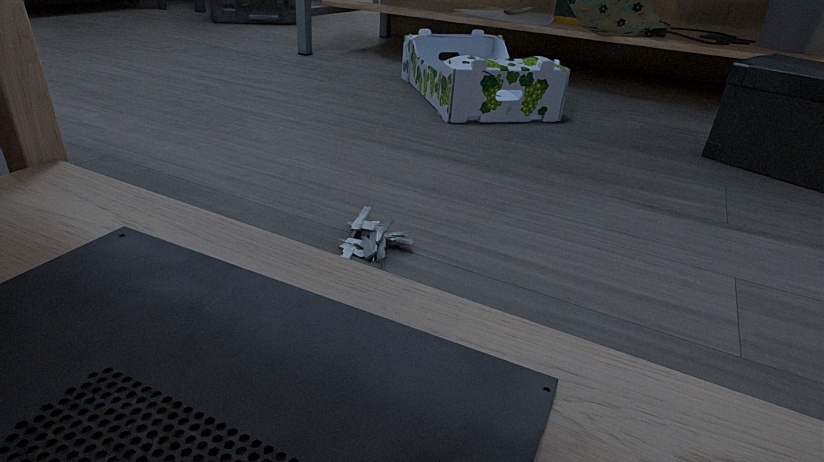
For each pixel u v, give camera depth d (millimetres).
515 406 308
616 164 1101
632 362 352
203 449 269
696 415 314
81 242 441
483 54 1711
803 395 533
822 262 781
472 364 337
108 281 391
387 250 733
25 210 484
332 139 1128
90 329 343
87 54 1707
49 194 515
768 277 733
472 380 324
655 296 674
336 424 288
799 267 764
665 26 1556
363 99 1431
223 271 411
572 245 779
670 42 1515
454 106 1262
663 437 298
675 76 1987
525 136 1231
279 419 289
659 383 336
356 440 280
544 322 612
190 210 504
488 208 874
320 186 909
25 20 527
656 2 1916
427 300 400
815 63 1114
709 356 577
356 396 307
